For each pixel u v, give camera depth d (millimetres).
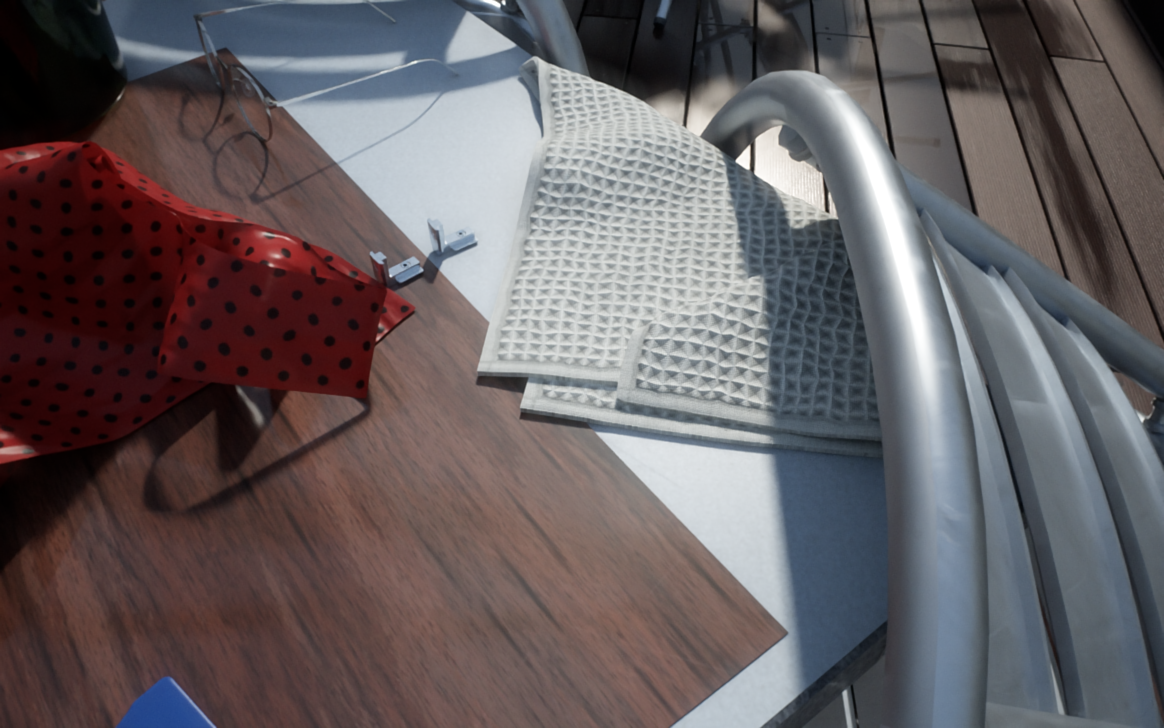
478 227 484
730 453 385
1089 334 511
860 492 371
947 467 253
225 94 575
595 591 341
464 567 348
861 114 367
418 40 620
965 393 271
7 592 338
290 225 485
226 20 645
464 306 443
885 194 322
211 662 321
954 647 233
